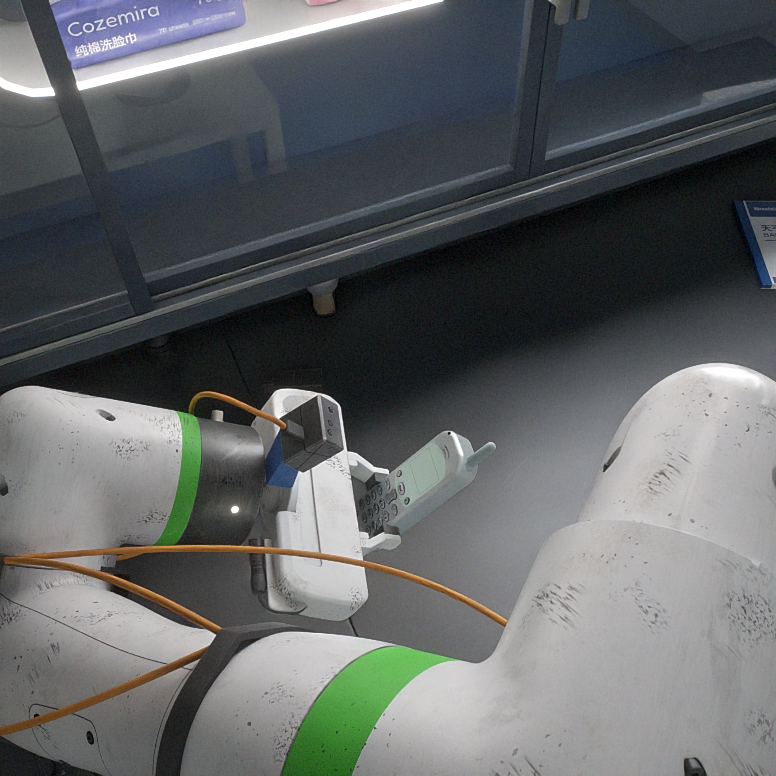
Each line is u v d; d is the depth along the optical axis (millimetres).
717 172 1527
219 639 399
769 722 284
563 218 1457
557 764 272
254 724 347
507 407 1197
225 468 615
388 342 1284
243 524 626
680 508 339
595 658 294
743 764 273
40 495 549
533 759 277
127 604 514
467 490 1110
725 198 1479
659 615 299
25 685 477
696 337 1272
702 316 1299
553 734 280
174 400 1223
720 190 1494
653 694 281
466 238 1421
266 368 1257
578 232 1433
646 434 379
